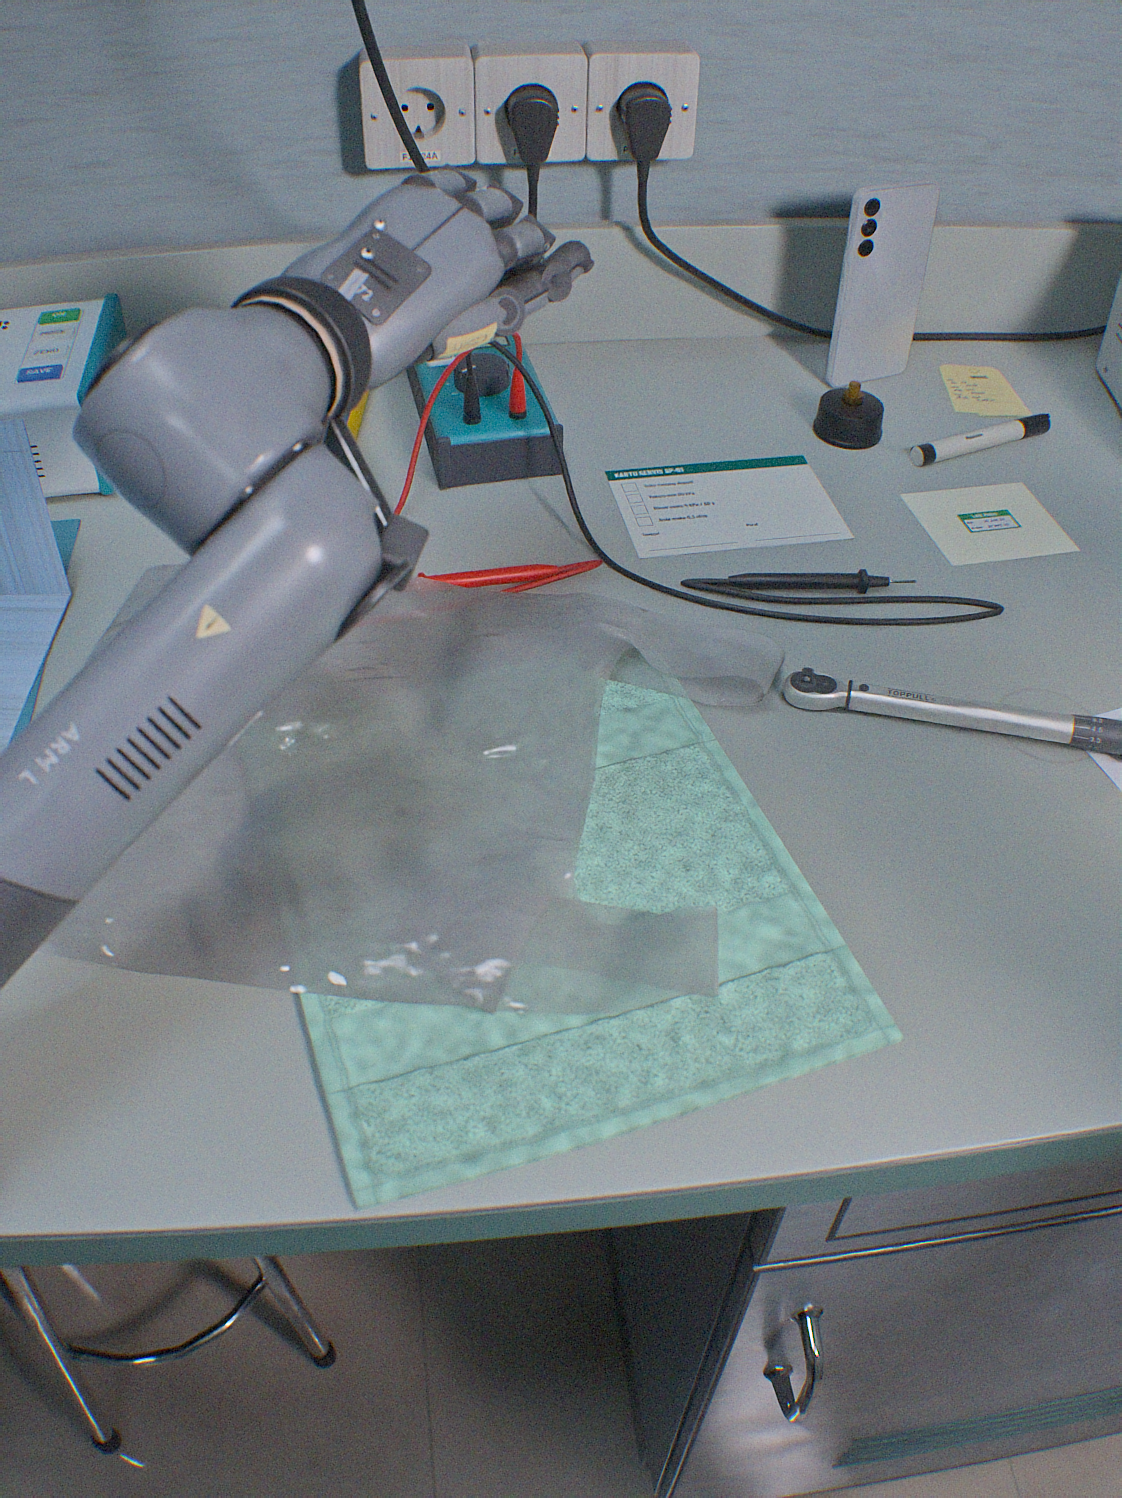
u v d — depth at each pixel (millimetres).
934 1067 552
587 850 639
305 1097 542
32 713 713
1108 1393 1001
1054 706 724
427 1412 1259
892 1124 532
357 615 468
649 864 632
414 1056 552
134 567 816
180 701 441
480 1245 1399
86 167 914
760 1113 537
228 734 462
